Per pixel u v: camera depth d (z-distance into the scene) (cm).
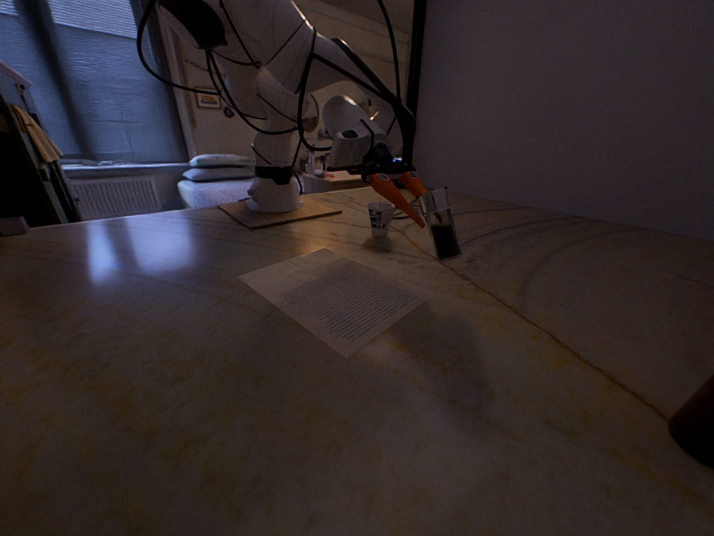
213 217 85.7
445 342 36.5
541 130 102.1
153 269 53.0
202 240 67.7
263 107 78.7
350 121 53.8
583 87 90.5
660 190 83.4
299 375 30.9
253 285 48.6
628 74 82.2
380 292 47.6
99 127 281.8
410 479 21.8
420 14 122.0
